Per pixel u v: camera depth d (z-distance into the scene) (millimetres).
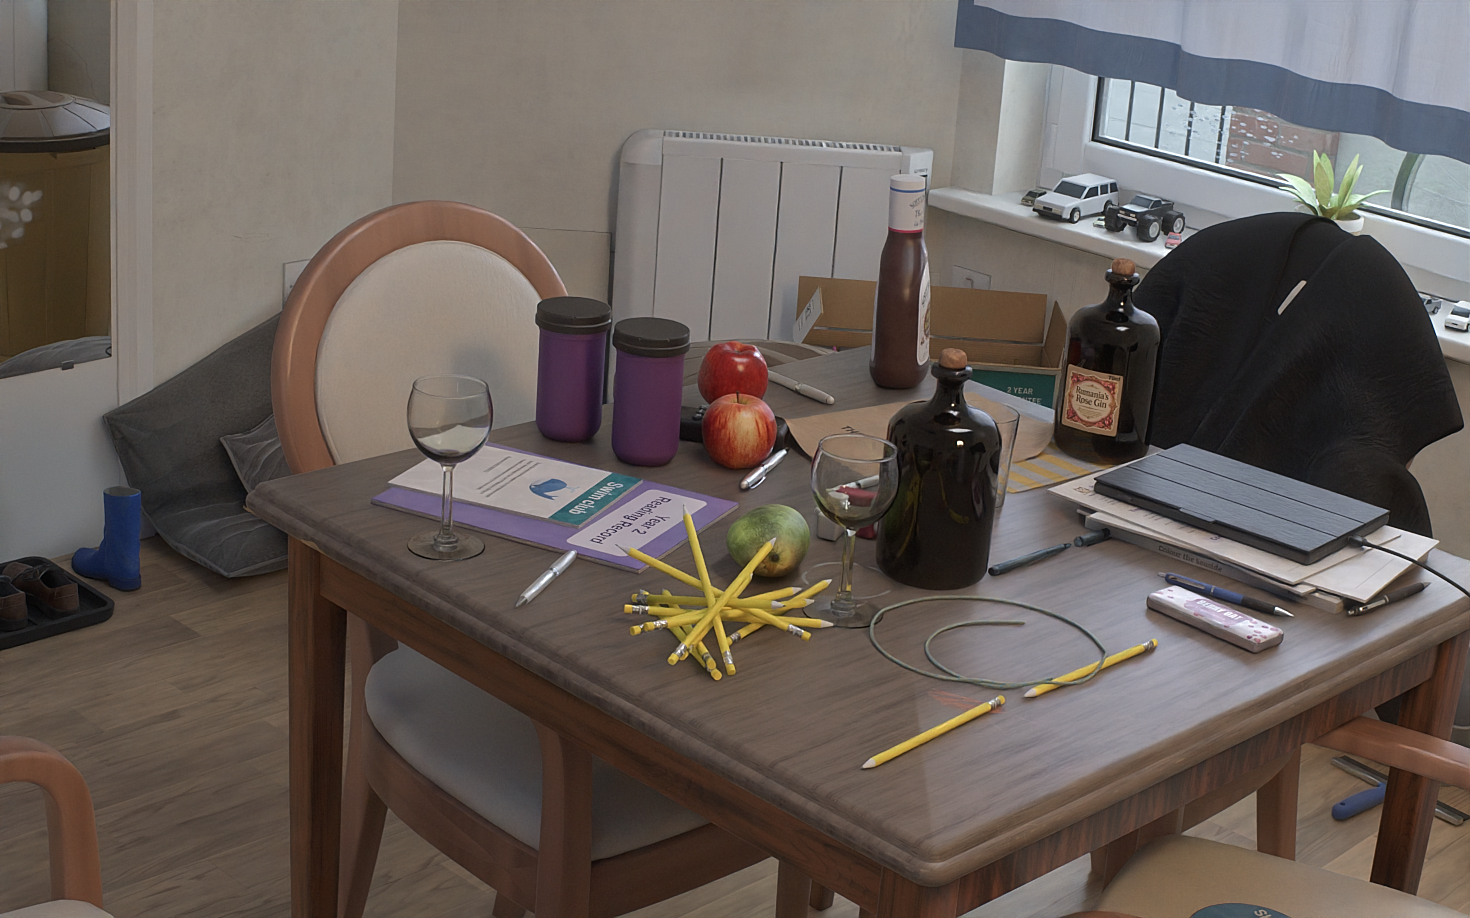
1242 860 2235
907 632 2042
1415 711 2307
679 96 4250
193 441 4034
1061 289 4178
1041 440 2533
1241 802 3420
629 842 2249
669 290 4271
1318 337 2745
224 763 3312
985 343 4188
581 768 2169
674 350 2346
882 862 1700
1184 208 4122
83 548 3935
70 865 2016
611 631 1999
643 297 4273
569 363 2409
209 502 4049
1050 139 4271
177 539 3971
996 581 2167
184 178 3955
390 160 4276
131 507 3807
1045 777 1794
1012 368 3955
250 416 4081
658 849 2275
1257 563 2193
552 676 1951
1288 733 2084
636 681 1909
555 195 4308
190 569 3966
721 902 3054
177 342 4042
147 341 3969
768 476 2393
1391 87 3540
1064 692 1945
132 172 3852
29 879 2959
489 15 4194
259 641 3714
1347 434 2697
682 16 4201
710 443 2393
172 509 4023
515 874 2267
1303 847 3296
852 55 4230
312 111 4114
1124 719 1902
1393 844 2356
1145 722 1899
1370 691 2181
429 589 2076
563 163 4288
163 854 3053
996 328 4185
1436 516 3722
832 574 2156
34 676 3524
